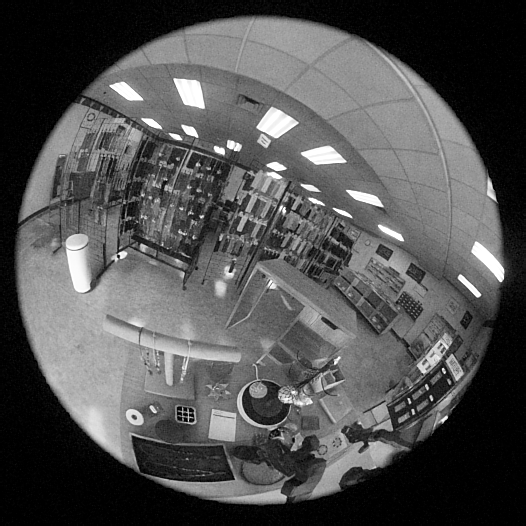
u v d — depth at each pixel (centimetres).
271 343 178.3
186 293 188.8
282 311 255.2
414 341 282.6
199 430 26.2
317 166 327.0
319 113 110.3
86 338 56.8
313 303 108.3
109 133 61.9
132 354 39.3
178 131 394.7
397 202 189.1
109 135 63.9
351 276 511.8
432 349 99.1
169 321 137.6
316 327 106.9
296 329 151.5
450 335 155.9
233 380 53.8
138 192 161.6
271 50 30.8
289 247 246.8
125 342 86.5
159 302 151.0
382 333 315.0
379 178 169.4
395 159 101.9
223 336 157.5
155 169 149.4
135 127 293.6
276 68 56.2
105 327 18.3
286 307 272.2
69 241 60.7
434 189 78.8
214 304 197.8
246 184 176.1
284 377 64.7
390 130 67.4
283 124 199.9
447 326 185.3
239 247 205.4
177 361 49.7
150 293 153.5
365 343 258.8
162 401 30.3
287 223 221.4
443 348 76.9
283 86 83.7
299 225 237.9
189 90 126.1
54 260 62.6
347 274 531.6
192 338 135.2
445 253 147.6
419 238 224.5
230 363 53.4
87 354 47.1
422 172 78.2
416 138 47.9
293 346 126.2
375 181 215.5
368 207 377.0
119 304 112.8
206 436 24.8
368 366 188.0
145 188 158.0
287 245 242.9
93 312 81.3
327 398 53.6
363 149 131.0
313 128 172.4
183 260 205.9
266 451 14.0
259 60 47.2
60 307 46.7
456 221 79.1
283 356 135.9
